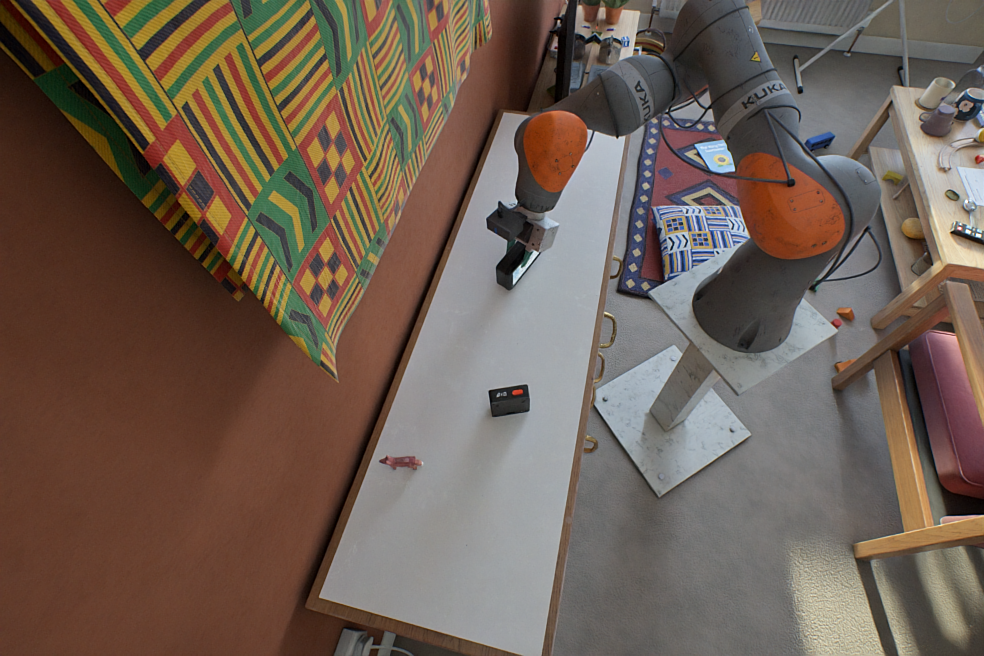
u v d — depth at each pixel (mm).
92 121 339
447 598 821
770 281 993
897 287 2115
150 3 302
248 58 391
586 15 1647
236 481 609
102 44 276
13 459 352
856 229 837
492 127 1493
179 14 323
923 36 2954
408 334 1136
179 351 483
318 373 760
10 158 318
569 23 1382
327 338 590
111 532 444
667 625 1467
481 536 872
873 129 2302
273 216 454
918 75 2945
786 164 823
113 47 283
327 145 518
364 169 606
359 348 889
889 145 2610
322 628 954
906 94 2131
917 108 2077
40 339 356
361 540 871
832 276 2152
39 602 390
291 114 451
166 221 411
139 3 296
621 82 934
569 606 1498
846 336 1989
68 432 389
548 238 1069
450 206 1276
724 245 2092
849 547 1572
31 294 345
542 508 895
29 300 344
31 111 325
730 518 1625
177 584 539
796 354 1130
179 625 554
